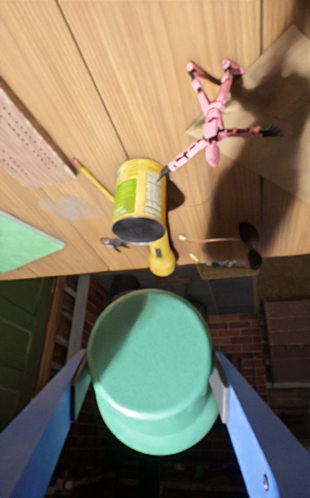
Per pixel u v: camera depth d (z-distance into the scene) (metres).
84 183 0.561
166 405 0.128
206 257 0.775
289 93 0.405
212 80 0.396
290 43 0.353
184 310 0.145
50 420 0.101
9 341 1.835
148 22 0.342
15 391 1.834
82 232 0.694
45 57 0.376
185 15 0.336
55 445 0.107
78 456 2.191
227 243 0.718
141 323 0.143
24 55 0.375
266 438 0.095
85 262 0.811
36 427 0.097
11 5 0.332
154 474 2.401
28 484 0.084
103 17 0.339
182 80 0.397
